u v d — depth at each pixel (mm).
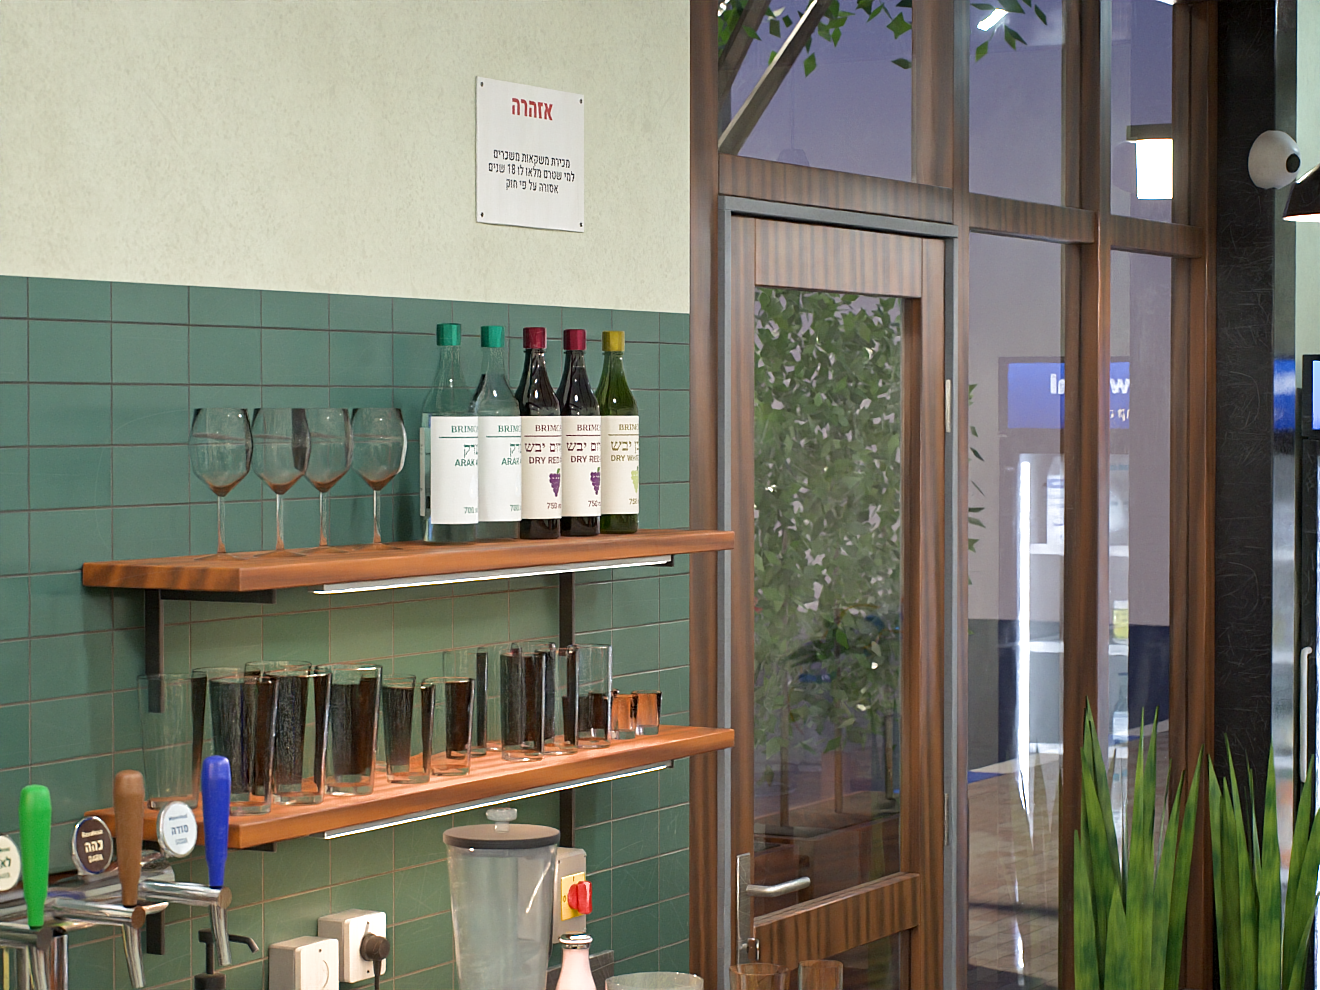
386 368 4183
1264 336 7113
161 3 3748
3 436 3509
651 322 4823
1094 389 6520
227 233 3869
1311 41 7775
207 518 3842
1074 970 6575
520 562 4042
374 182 4151
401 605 4223
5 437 3512
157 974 3768
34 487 3557
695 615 4963
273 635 3966
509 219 4445
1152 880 6051
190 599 3694
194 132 3808
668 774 4892
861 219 5457
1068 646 6564
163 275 3759
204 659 3841
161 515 3762
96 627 3658
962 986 5928
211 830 3360
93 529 3650
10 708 3526
